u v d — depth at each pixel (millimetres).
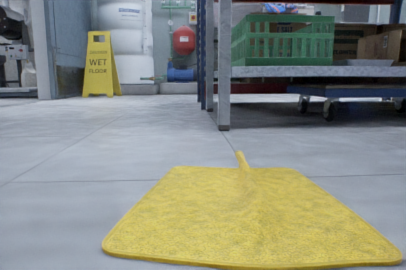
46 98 2506
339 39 1554
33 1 2370
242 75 912
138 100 2329
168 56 3606
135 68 3065
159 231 315
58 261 269
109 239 299
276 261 261
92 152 677
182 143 765
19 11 4830
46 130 972
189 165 570
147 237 303
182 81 3340
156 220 339
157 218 344
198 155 644
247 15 973
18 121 1187
